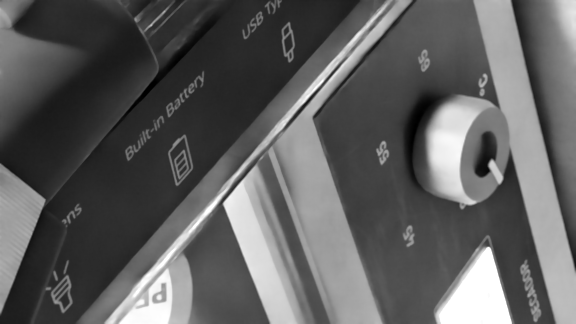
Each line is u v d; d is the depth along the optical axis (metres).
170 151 0.182
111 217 0.176
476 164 0.453
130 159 0.175
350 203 0.431
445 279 0.478
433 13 0.448
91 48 0.160
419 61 0.445
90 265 0.175
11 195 0.077
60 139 0.156
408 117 0.447
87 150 0.160
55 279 0.170
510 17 0.485
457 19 0.459
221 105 0.188
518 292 0.517
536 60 0.508
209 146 0.189
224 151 0.192
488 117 0.448
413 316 0.467
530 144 0.509
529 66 0.512
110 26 0.161
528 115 0.505
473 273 0.490
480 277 0.493
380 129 0.436
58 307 0.172
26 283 0.073
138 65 0.164
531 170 0.513
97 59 0.160
